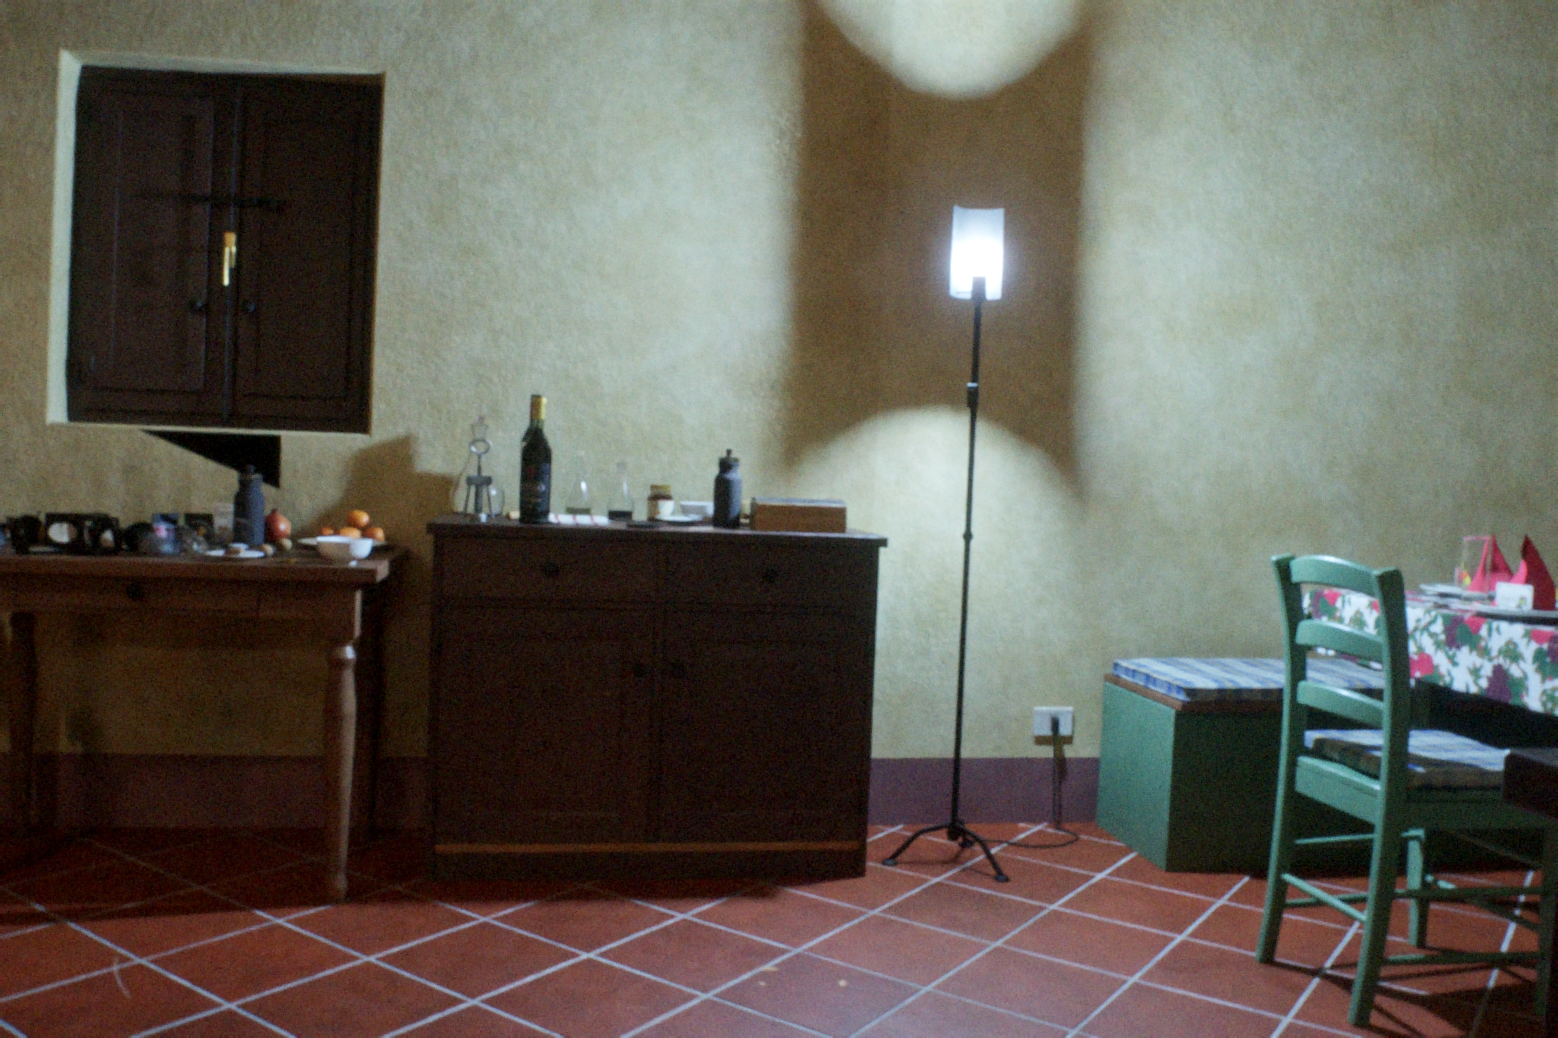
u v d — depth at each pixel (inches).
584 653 121.06
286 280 135.26
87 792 130.15
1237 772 132.30
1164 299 148.65
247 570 107.17
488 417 135.86
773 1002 95.87
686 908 115.41
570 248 136.68
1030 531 146.83
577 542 120.44
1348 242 152.54
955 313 144.33
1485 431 156.78
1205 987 101.45
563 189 136.32
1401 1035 93.17
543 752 120.66
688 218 138.74
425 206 133.91
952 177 143.69
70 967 95.25
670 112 137.98
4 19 125.95
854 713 125.72
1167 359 148.99
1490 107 155.33
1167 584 150.01
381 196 133.10
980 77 143.83
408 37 132.94
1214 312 149.81
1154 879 128.77
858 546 124.39
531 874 120.99
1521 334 157.20
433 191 134.00
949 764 146.19
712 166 138.98
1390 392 154.25
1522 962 108.26
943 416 144.53
